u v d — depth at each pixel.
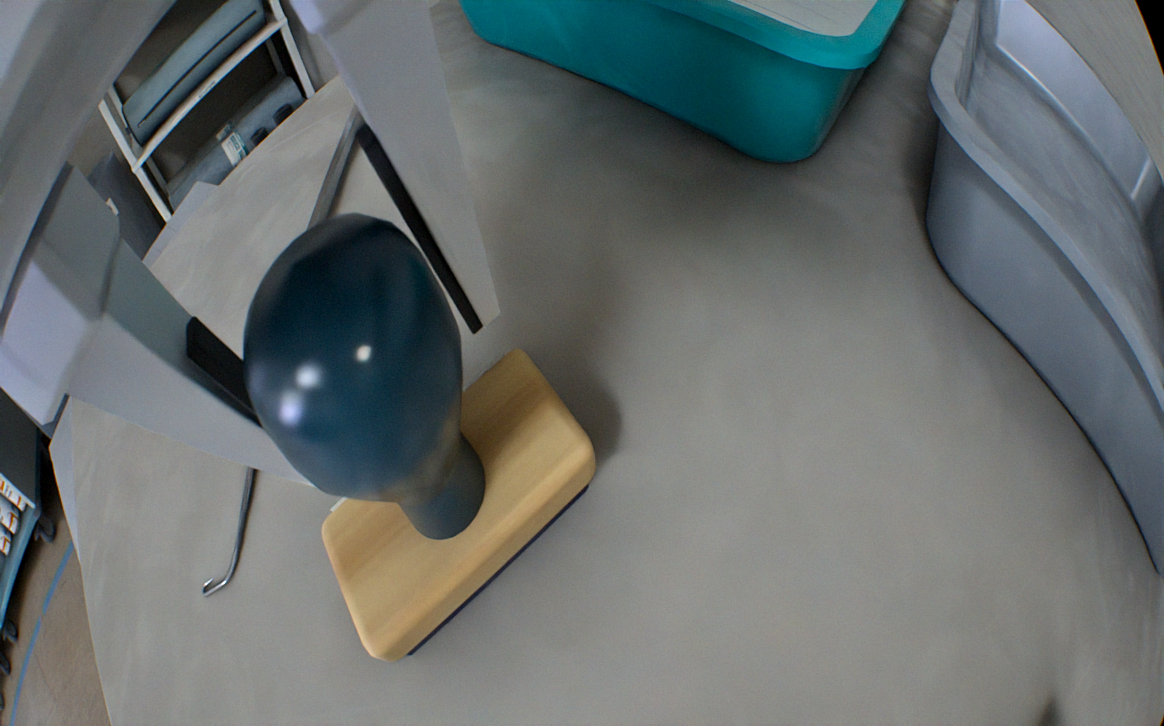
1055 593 0.066
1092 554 0.065
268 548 0.102
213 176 1.338
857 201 0.125
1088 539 0.067
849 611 0.080
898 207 0.123
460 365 0.056
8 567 0.799
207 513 0.109
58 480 0.380
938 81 0.080
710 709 0.077
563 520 0.097
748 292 0.115
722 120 0.130
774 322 0.110
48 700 0.728
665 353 0.111
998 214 0.077
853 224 0.121
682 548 0.091
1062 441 0.081
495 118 0.164
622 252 0.126
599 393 0.109
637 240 0.127
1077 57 0.112
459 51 0.195
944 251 0.102
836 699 0.073
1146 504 0.051
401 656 0.079
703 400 0.104
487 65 0.184
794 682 0.076
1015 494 0.080
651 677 0.081
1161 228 0.073
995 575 0.074
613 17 0.129
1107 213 0.109
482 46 0.194
